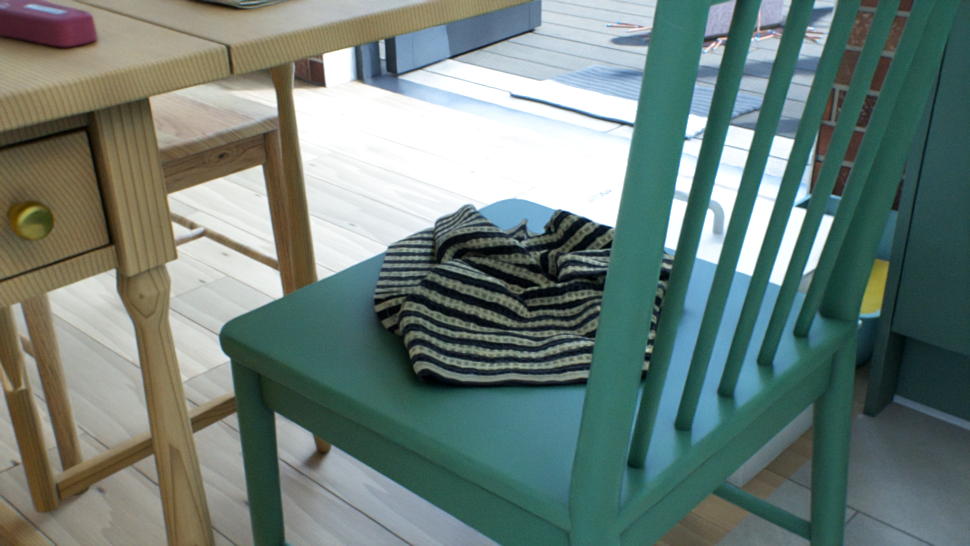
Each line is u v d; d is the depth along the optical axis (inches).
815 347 36.03
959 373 61.53
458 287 37.32
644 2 164.11
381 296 37.77
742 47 22.89
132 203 28.51
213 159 58.64
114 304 78.18
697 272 41.20
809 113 28.04
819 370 37.70
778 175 98.60
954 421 62.73
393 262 42.26
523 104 119.82
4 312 44.23
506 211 46.99
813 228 32.10
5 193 26.35
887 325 60.63
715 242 58.88
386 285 40.44
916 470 58.95
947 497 56.90
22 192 26.64
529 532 30.49
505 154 105.31
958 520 55.28
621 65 133.40
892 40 78.29
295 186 53.44
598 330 25.57
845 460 40.22
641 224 23.42
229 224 90.94
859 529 54.67
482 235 40.50
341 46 30.32
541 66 133.62
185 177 57.69
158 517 56.51
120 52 26.98
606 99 119.96
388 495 57.60
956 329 57.95
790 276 33.12
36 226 26.03
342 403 33.86
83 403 66.48
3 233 26.61
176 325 75.15
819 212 31.79
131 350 72.17
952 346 58.45
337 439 36.00
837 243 34.55
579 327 37.00
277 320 38.39
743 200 27.30
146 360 31.05
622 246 23.93
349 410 33.74
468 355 35.26
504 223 45.81
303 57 29.48
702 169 24.64
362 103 121.18
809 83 124.03
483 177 99.82
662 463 30.36
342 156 105.63
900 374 64.09
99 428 64.00
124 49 27.25
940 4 31.84
